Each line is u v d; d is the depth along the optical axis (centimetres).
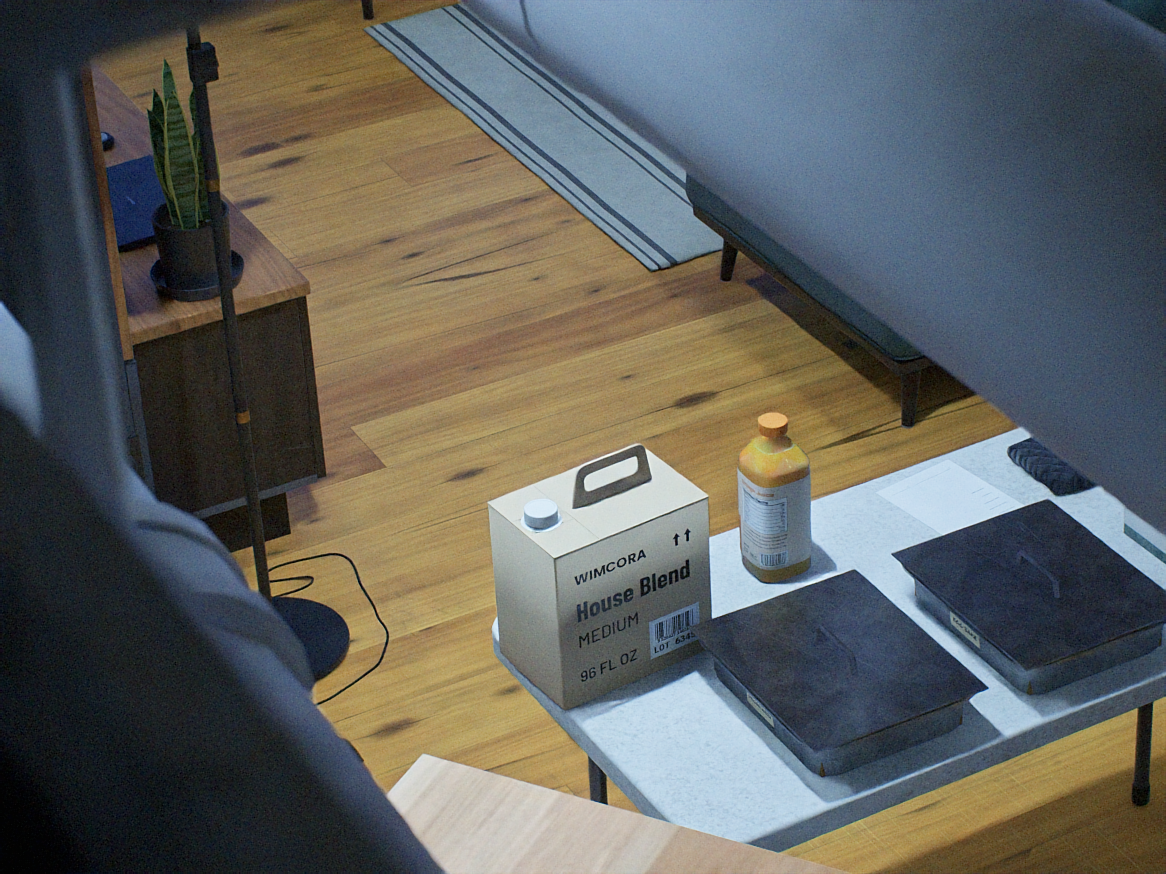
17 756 38.8
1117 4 573.0
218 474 558.9
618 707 402.0
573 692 401.2
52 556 15.5
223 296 507.1
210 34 778.5
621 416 608.0
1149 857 484.6
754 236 620.0
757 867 355.7
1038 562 408.4
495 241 674.3
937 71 85.4
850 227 87.5
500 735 520.6
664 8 95.5
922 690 390.2
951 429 597.4
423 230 680.5
